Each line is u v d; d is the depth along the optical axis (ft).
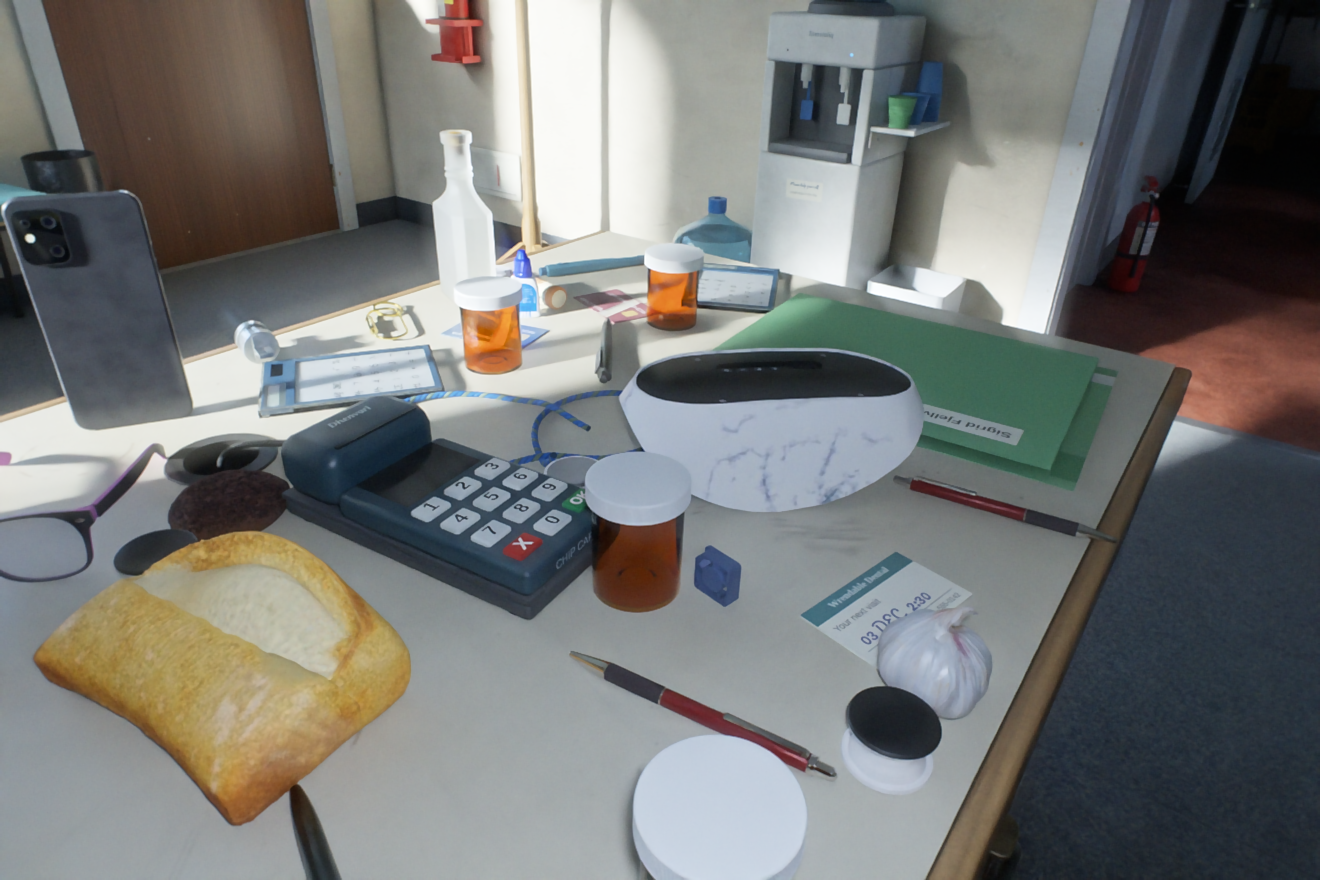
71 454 1.892
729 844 0.838
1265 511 6.313
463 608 1.476
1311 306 10.481
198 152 10.284
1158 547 5.867
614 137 9.943
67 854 1.052
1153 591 5.438
